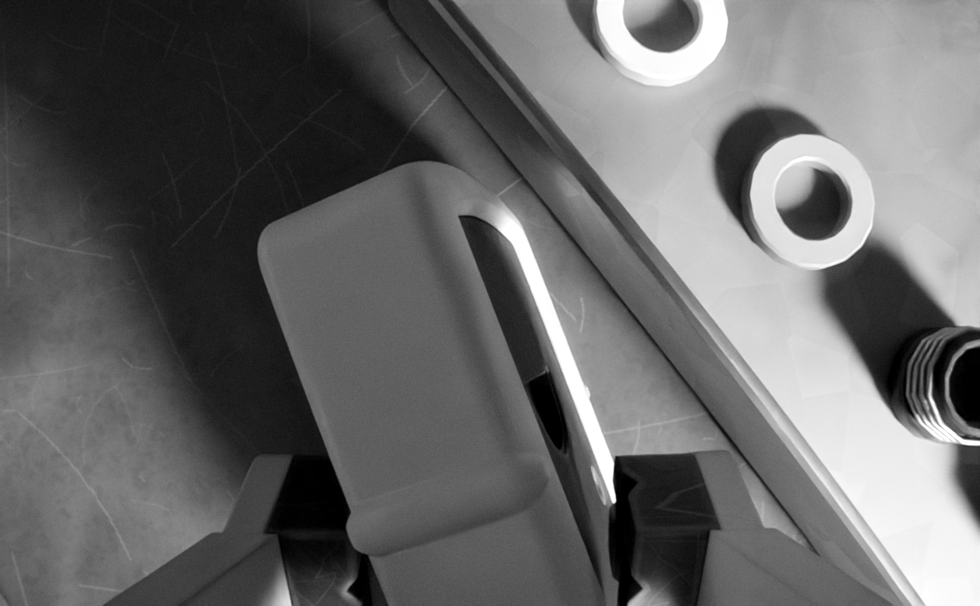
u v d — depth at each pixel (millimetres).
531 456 82
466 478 81
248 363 149
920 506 146
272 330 149
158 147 151
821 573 78
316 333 85
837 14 154
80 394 147
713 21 148
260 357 149
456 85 144
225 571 79
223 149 152
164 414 147
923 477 147
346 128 153
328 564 88
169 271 150
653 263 117
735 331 148
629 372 151
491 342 84
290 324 86
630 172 150
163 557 145
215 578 78
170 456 147
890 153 152
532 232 152
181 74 153
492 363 83
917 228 151
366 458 84
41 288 148
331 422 85
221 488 146
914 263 151
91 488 146
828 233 149
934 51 155
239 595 82
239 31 154
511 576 82
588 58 152
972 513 147
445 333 82
